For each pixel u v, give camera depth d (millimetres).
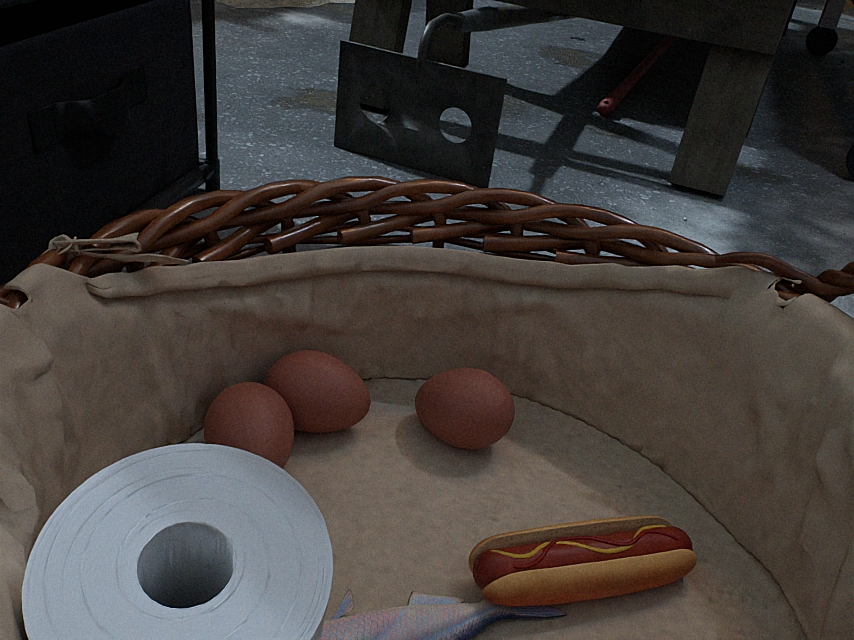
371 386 653
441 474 576
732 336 539
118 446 507
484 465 590
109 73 755
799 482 497
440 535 527
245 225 581
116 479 337
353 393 575
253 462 354
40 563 306
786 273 529
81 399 458
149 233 512
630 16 1121
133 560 313
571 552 484
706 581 522
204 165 967
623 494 581
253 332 580
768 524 521
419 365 659
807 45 2103
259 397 536
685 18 1094
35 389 414
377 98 1317
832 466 464
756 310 530
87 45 716
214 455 353
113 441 501
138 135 821
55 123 692
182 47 872
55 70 682
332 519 529
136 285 489
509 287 620
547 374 633
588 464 604
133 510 328
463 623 456
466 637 452
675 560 498
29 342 415
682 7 1090
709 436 563
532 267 607
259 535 330
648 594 507
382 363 655
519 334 627
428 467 581
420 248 610
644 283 575
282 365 579
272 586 316
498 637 467
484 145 1077
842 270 512
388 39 1284
